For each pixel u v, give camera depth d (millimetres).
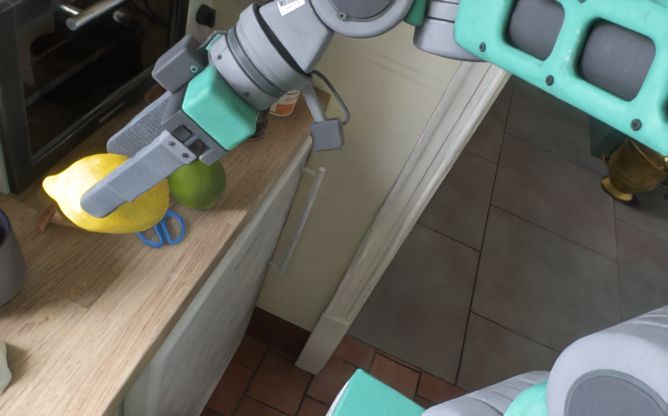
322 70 932
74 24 487
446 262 2023
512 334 1877
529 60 301
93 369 518
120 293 580
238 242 747
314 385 1541
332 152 1041
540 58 316
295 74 382
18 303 540
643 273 2313
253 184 747
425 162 973
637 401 242
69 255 594
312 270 1298
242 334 1436
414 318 1803
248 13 377
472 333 1830
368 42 871
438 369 1695
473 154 2569
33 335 523
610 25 268
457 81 843
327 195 1120
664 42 233
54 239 602
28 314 535
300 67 388
